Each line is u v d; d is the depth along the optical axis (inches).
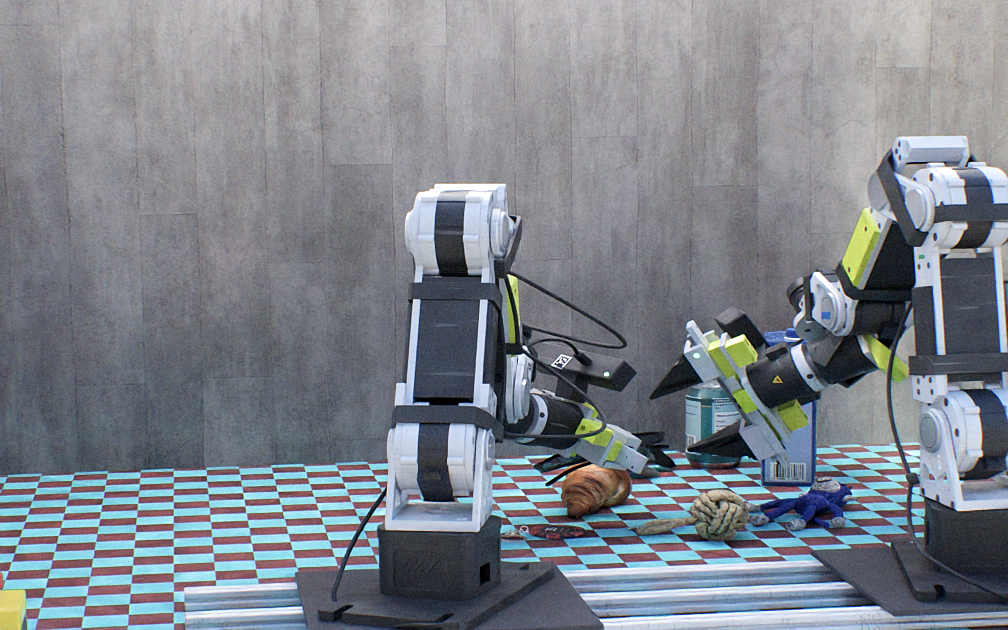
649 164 99.24
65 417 97.01
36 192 95.27
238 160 96.39
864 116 100.43
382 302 98.37
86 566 78.50
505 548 80.82
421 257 71.15
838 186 100.77
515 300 76.34
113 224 96.00
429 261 71.27
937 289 71.79
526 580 70.46
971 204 70.73
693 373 84.02
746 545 80.97
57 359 96.56
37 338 96.28
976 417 70.57
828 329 80.62
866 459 98.91
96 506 89.60
